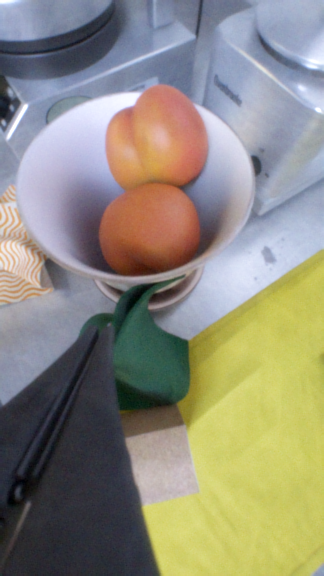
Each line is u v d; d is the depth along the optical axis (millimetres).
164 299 298
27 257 313
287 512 245
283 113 238
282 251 348
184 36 351
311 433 269
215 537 239
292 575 230
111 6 314
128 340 129
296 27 221
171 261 176
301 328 309
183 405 280
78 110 205
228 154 200
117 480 50
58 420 69
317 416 275
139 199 169
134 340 143
